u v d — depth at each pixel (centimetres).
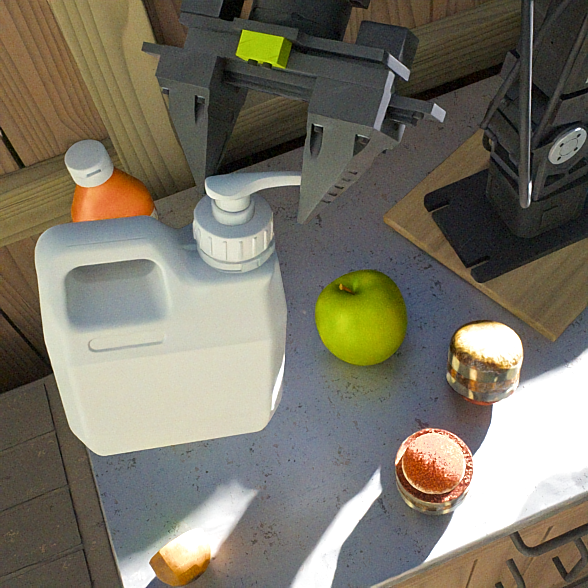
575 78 67.5
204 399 55.3
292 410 81.1
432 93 122.4
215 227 47.8
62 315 47.9
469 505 74.4
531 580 123.0
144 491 78.3
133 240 47.3
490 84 101.5
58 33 90.6
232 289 49.4
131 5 80.9
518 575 98.6
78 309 48.9
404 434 78.6
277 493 76.8
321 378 82.6
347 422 79.8
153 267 50.3
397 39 44.5
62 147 104.0
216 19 47.3
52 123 100.3
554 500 73.8
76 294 49.2
